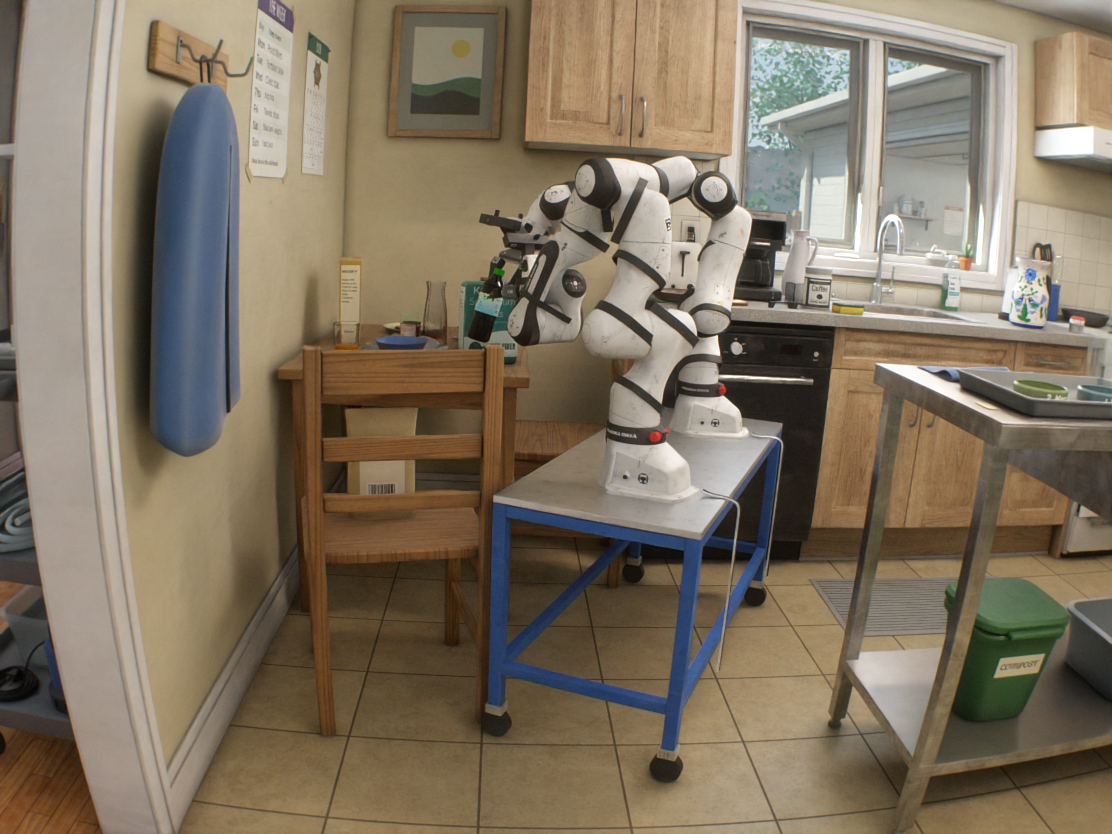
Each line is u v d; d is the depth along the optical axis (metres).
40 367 1.173
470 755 1.838
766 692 2.148
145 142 1.336
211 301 1.426
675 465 1.820
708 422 2.354
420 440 1.779
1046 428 1.301
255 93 1.936
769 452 2.374
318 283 2.844
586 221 1.896
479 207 3.241
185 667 1.625
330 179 2.916
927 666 1.879
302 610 2.468
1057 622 1.534
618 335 1.759
